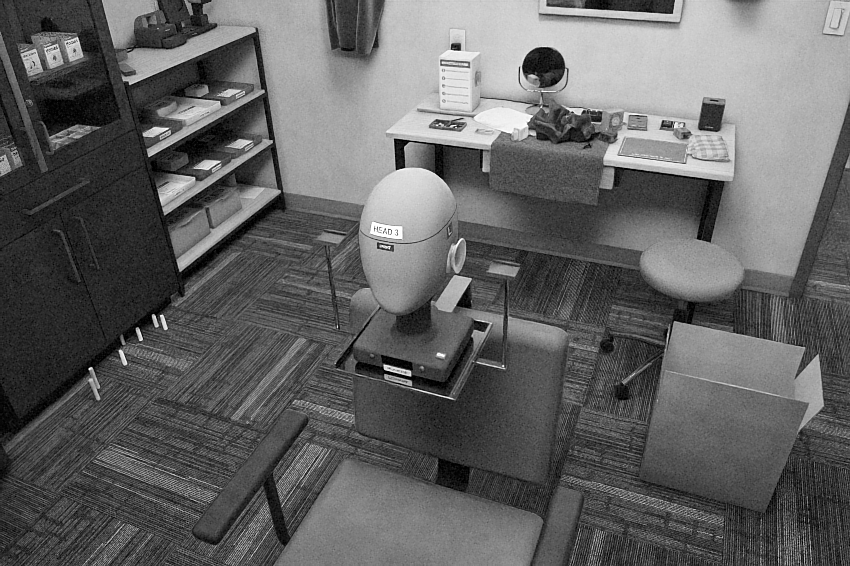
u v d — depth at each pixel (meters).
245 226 3.608
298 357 2.675
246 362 2.659
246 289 3.096
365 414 1.528
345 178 3.506
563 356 1.281
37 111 2.126
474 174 3.201
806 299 2.886
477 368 1.351
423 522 1.412
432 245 0.970
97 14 2.266
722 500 2.021
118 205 2.528
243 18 3.226
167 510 2.069
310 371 2.602
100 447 2.297
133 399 2.497
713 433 1.901
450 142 2.568
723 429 1.880
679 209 2.902
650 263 2.227
